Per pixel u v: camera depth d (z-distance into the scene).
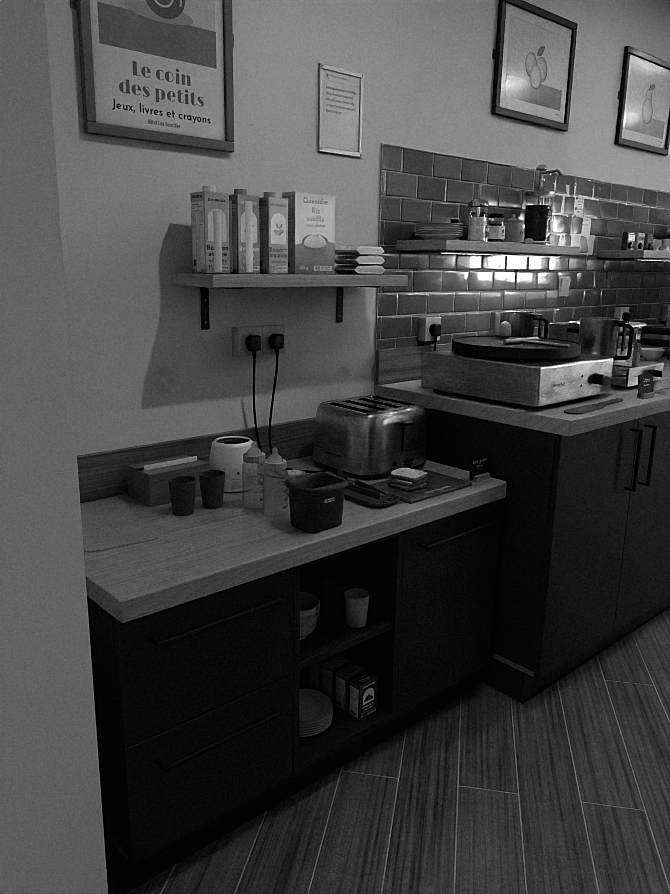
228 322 2.081
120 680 1.395
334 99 2.174
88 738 1.067
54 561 0.980
